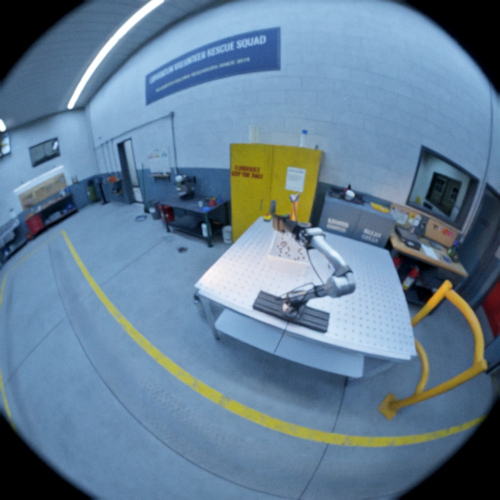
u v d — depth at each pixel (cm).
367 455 38.6
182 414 86.9
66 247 269.3
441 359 83.4
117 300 176.7
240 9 73.3
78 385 76.0
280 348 123.1
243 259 121.8
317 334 73.3
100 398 76.2
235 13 80.5
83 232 327.9
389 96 93.7
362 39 58.3
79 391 71.4
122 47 120.1
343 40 71.7
